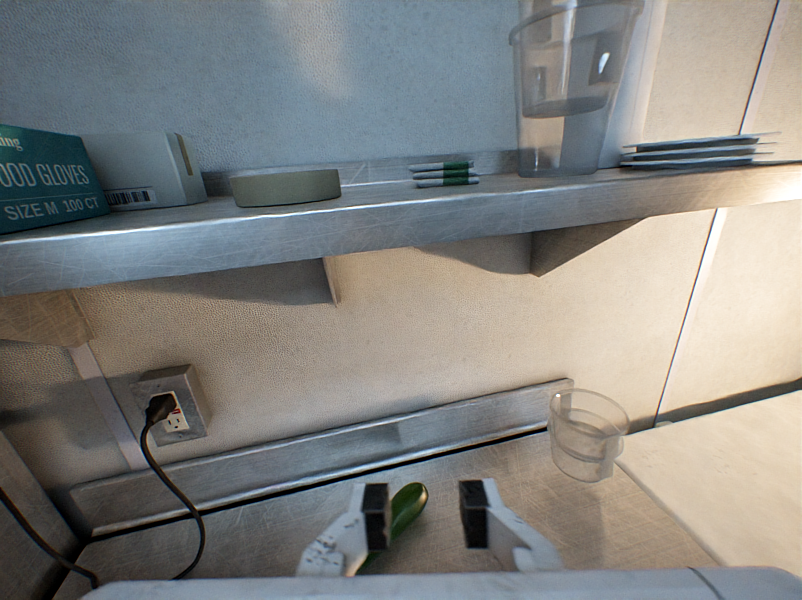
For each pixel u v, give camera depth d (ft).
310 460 2.135
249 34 1.359
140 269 0.706
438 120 1.638
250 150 1.508
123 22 1.264
